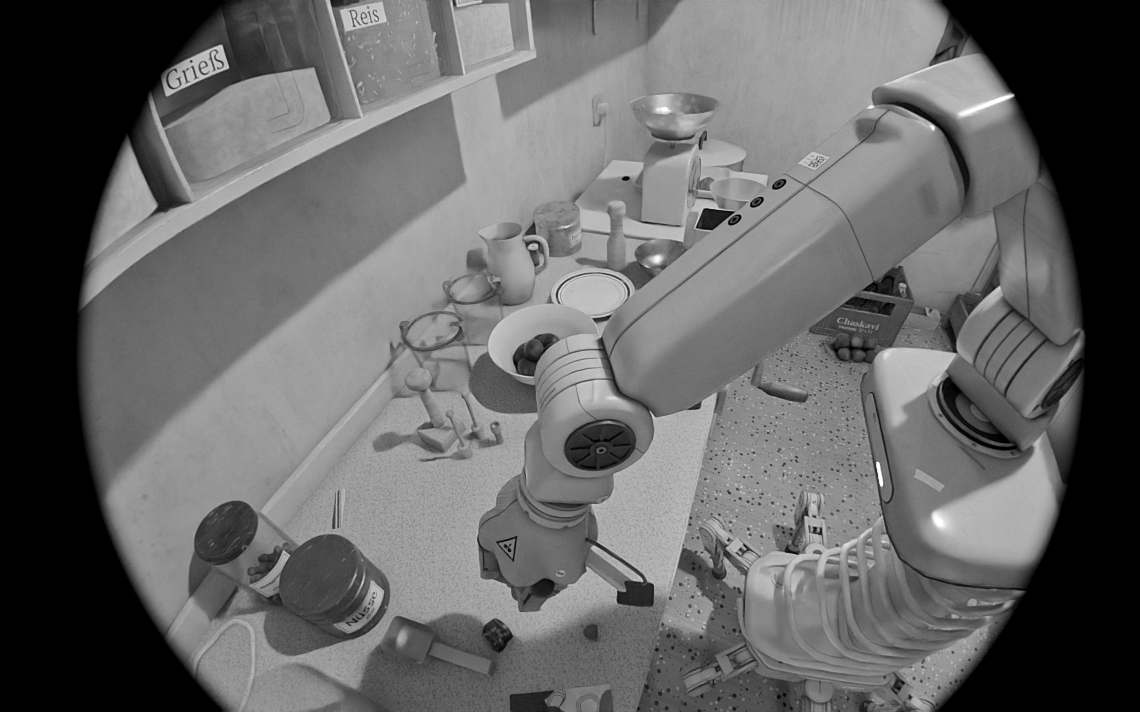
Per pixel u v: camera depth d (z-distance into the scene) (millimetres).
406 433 746
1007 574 356
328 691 462
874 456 507
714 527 1199
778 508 1483
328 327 659
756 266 210
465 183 899
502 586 553
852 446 1638
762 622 985
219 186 312
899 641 700
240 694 447
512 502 337
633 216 1280
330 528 622
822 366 1956
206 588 506
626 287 993
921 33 1391
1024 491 390
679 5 1676
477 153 912
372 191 679
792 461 1614
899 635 782
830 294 221
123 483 405
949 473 420
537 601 347
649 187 1171
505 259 911
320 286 629
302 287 600
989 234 1756
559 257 1137
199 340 476
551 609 529
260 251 528
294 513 638
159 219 279
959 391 494
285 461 628
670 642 1207
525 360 779
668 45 1798
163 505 457
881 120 196
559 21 1090
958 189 187
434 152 790
